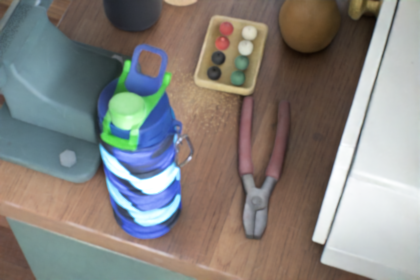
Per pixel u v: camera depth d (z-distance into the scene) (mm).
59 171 835
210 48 935
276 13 968
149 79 661
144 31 951
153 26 955
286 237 814
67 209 827
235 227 819
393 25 704
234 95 904
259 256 802
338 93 907
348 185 647
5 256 1762
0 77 775
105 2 919
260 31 948
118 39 944
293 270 795
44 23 815
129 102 640
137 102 641
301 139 875
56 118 831
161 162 690
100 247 849
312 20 881
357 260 757
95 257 878
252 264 798
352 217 689
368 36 951
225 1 977
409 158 633
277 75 920
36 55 807
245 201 834
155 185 717
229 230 817
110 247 836
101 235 815
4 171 850
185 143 871
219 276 801
